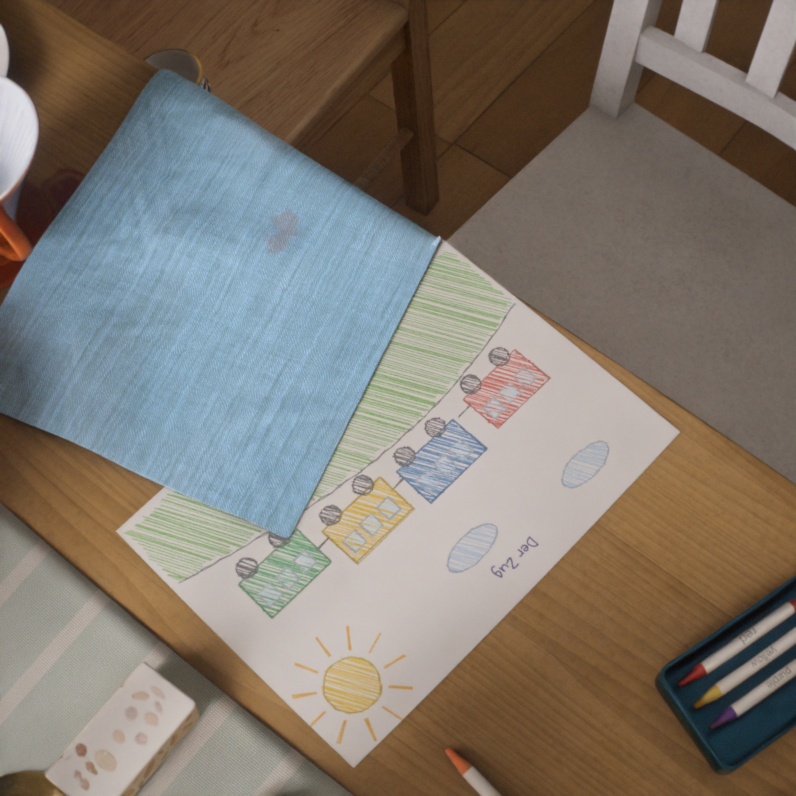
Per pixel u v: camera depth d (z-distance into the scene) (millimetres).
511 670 743
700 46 1166
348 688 739
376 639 751
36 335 839
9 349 836
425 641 751
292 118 1287
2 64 926
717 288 1197
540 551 774
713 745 719
